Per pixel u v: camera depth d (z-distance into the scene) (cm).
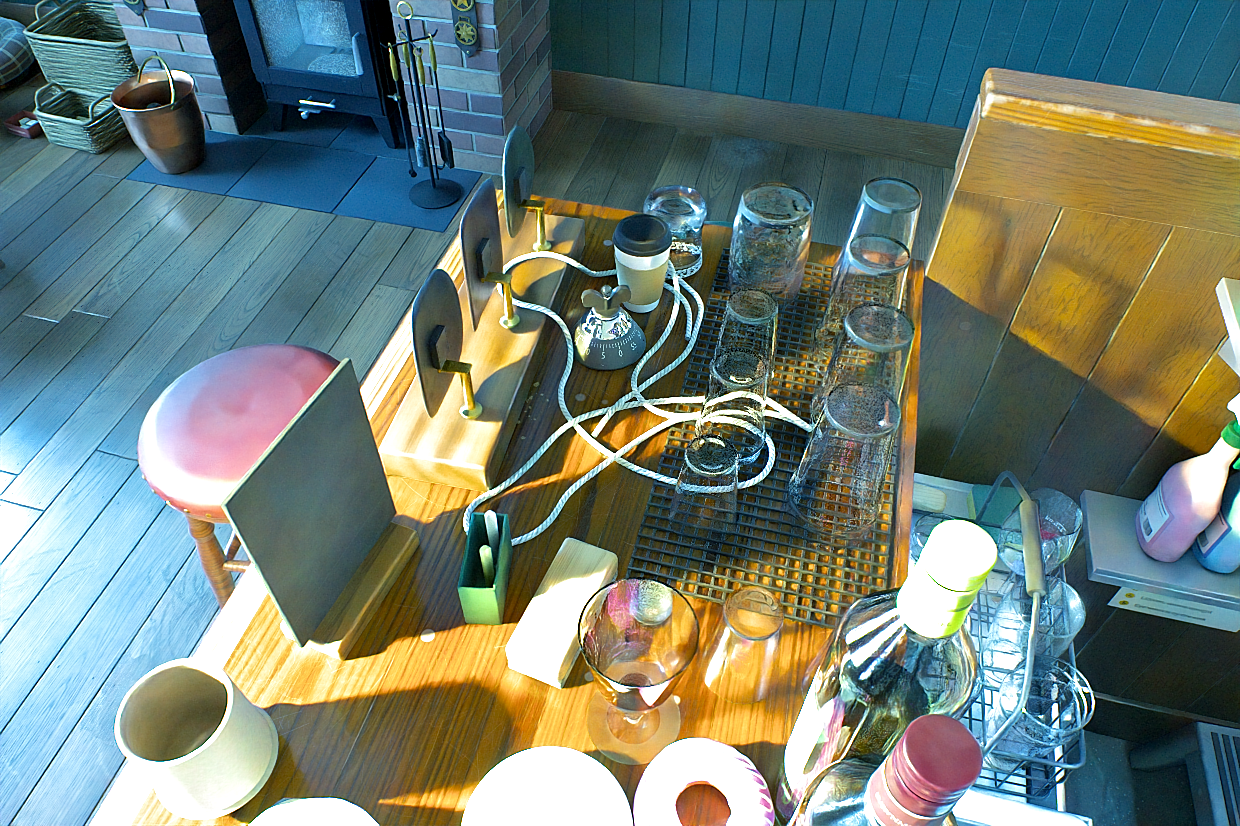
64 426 226.8
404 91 313.8
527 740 70.0
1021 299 108.6
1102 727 173.2
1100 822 163.8
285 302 259.8
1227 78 267.0
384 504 79.0
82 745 171.5
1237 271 98.1
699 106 319.0
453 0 261.5
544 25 307.1
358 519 75.2
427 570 80.4
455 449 84.7
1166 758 160.6
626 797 67.1
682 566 80.4
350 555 75.7
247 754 62.6
